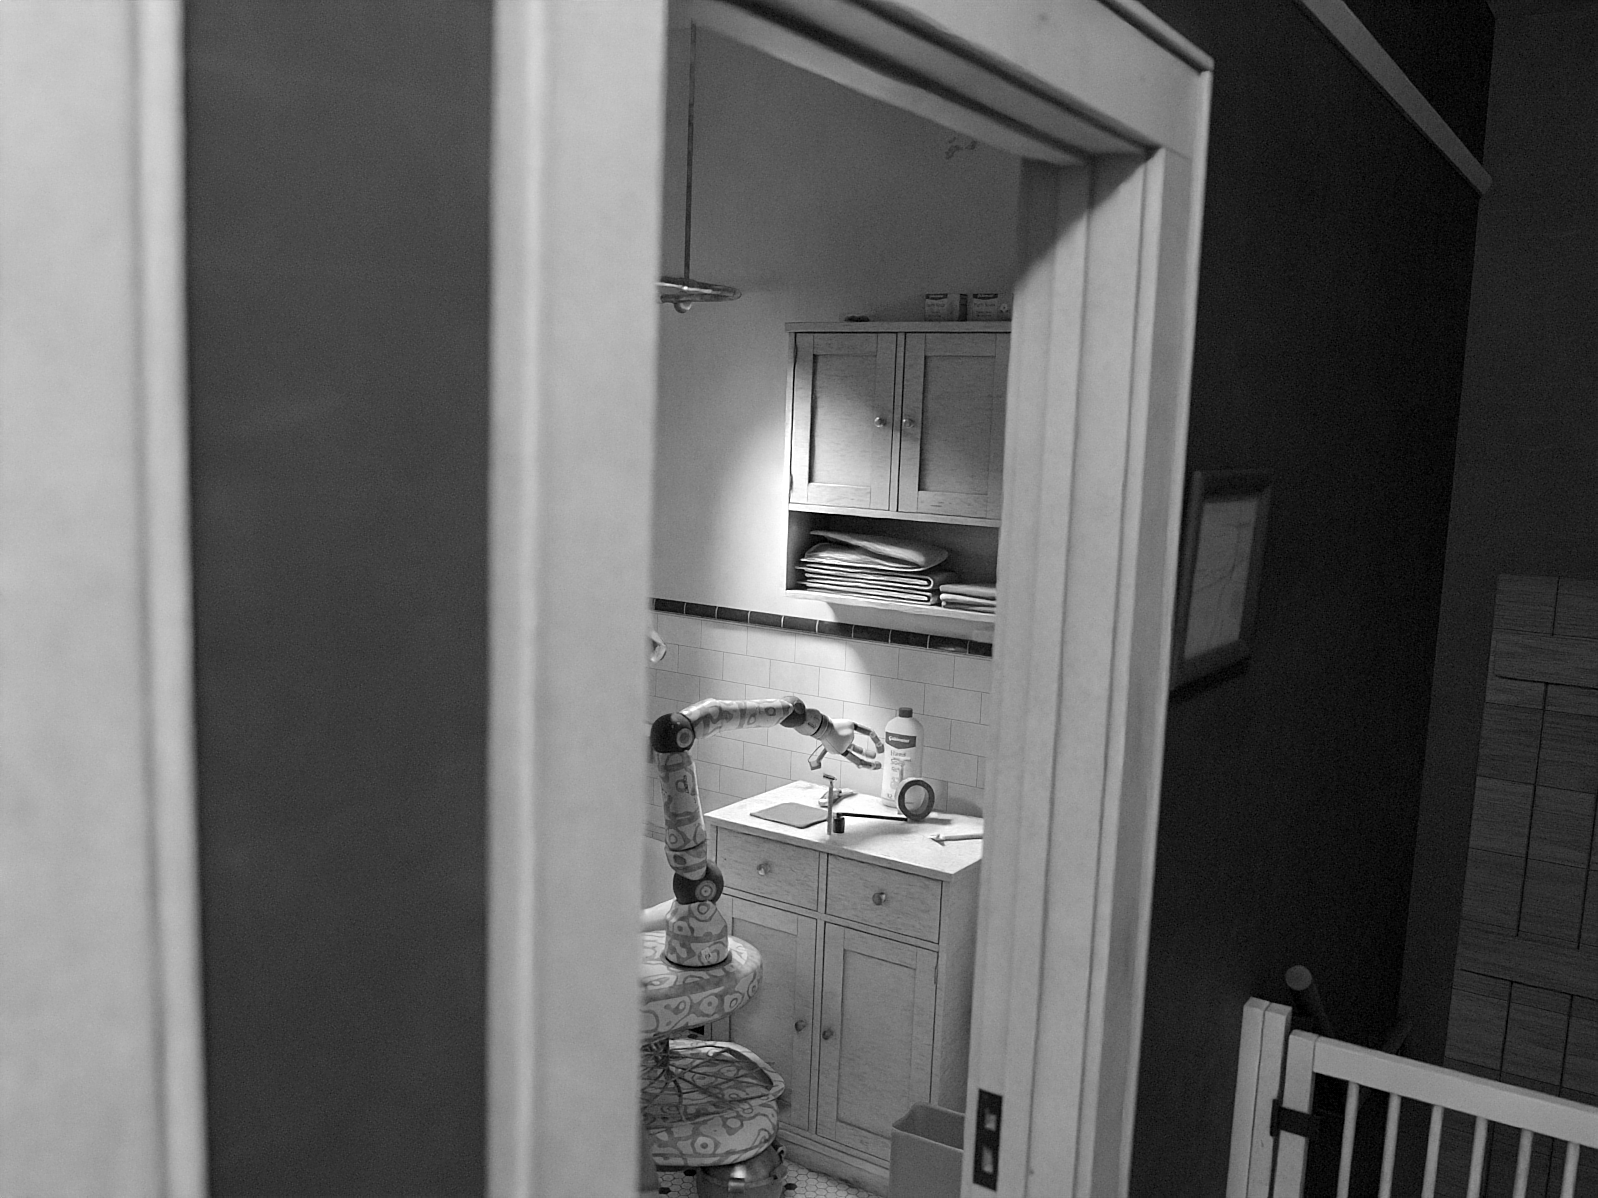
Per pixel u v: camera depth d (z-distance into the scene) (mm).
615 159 773
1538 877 3355
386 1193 738
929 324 3103
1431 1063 3554
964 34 1087
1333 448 2327
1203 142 1550
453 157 701
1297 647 2265
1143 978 1686
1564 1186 1993
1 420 512
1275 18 1815
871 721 3520
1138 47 1385
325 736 674
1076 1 1252
